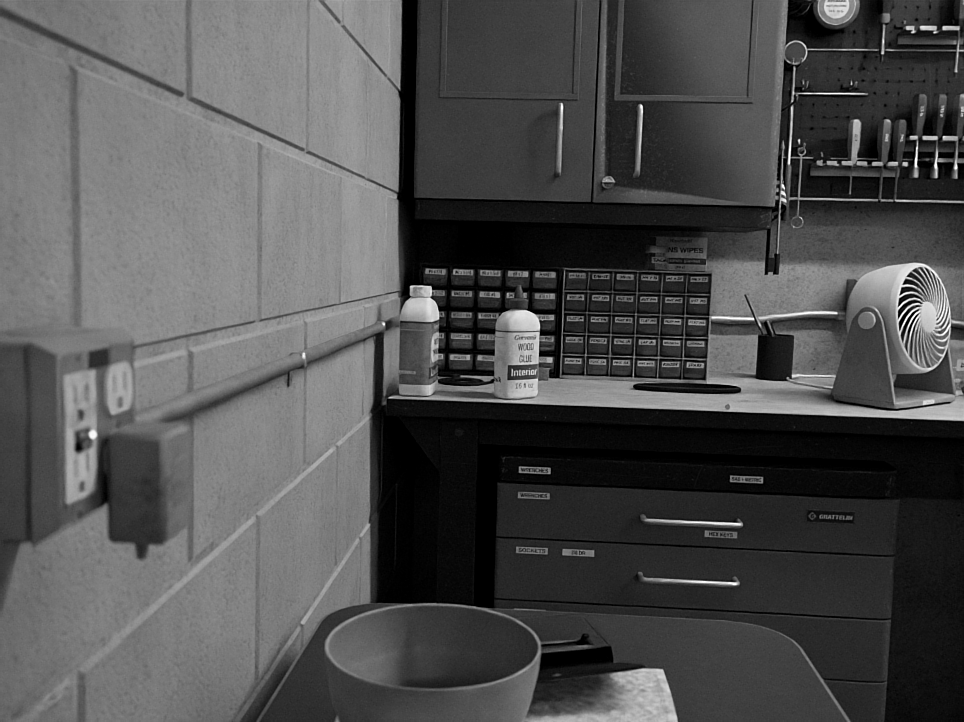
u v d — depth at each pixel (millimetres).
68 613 641
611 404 1722
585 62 1912
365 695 739
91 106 648
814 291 2293
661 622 1208
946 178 2172
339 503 1497
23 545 582
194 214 840
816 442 1724
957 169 2132
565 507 1757
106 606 697
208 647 918
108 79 679
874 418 1677
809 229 2279
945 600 2347
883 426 1677
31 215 577
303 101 1196
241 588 1013
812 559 1738
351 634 857
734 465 1734
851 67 2188
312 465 1324
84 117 638
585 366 2071
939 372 1898
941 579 2343
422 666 894
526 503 1761
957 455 1711
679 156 1919
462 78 1930
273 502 1129
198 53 838
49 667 619
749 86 1896
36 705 613
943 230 2261
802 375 2224
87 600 667
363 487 1698
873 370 1766
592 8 1901
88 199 647
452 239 2335
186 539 849
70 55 626
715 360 2324
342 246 1452
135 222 721
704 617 1761
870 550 1730
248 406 1014
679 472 1738
